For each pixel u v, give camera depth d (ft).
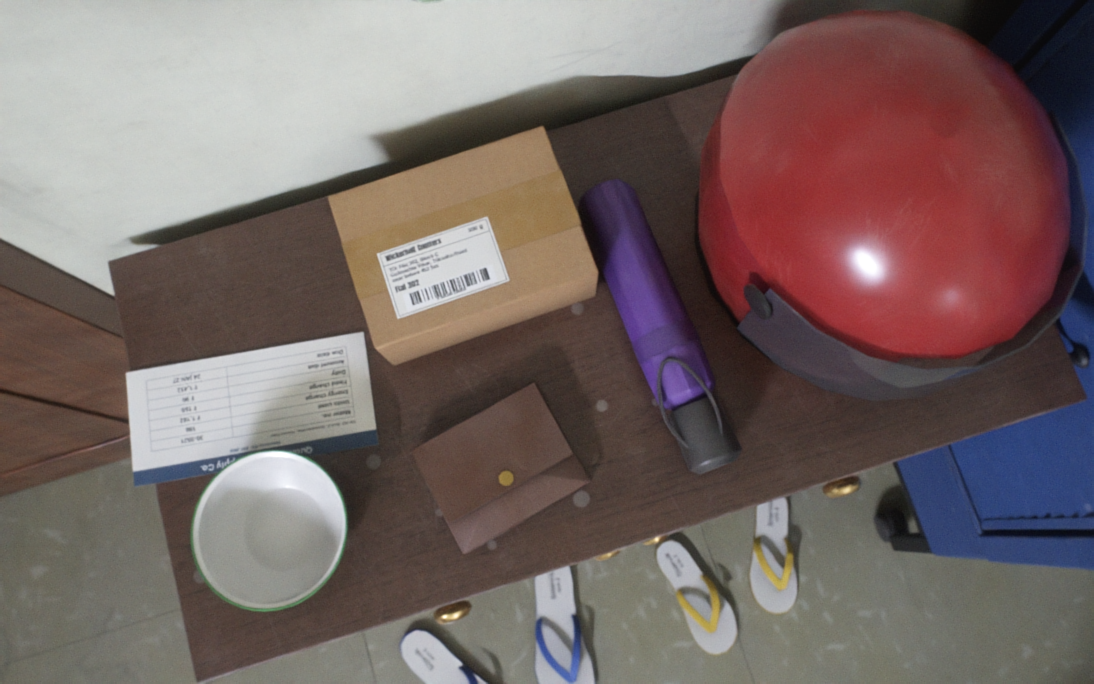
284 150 2.407
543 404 2.388
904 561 5.139
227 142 2.281
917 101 1.783
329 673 5.061
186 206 2.541
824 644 5.052
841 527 5.184
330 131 2.385
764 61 2.025
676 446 2.424
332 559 2.321
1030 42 2.543
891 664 5.024
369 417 2.447
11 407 3.756
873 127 1.788
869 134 1.790
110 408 4.210
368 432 2.438
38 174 2.158
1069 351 2.850
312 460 2.300
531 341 2.491
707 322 2.494
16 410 3.814
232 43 1.907
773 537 5.140
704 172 2.219
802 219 1.878
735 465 2.411
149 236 2.649
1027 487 3.336
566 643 5.033
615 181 2.437
